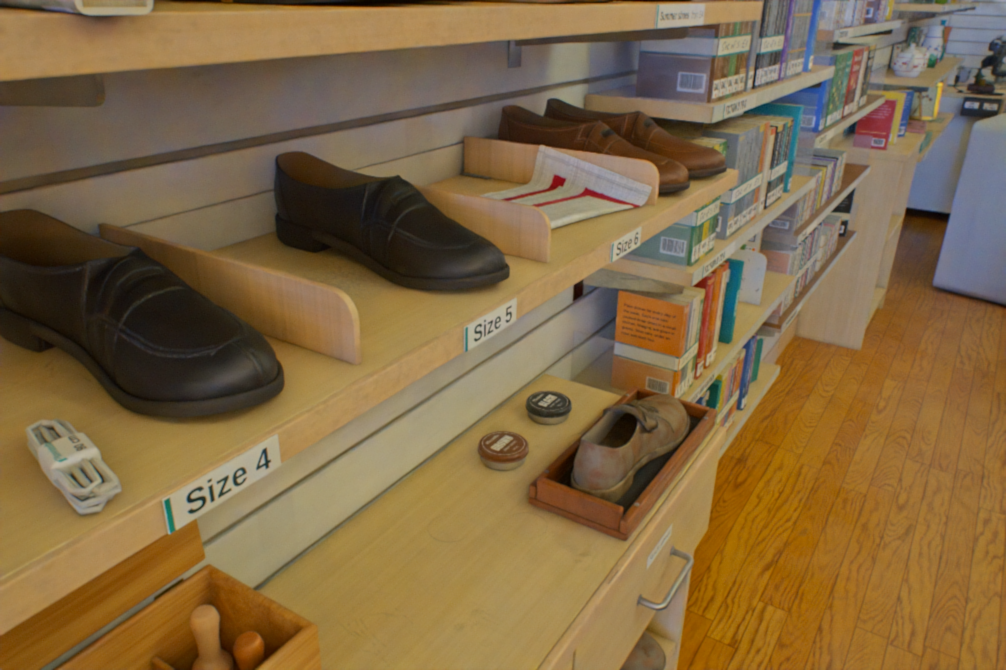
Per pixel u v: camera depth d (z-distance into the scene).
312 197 0.704
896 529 2.304
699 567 2.134
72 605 0.661
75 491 0.364
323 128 0.840
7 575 0.332
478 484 1.100
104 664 0.685
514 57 1.094
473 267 0.635
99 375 0.480
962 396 3.077
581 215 0.841
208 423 0.448
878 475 2.560
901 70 3.725
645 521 1.031
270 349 0.471
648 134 1.067
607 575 0.938
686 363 1.446
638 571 1.022
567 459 1.113
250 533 0.872
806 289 2.480
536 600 0.895
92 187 0.626
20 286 0.506
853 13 2.103
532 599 0.896
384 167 0.920
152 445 0.426
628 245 0.819
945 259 4.079
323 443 0.943
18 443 0.425
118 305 0.470
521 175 1.002
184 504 0.394
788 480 2.523
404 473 1.109
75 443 0.395
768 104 1.791
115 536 0.366
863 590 2.066
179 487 0.392
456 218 0.757
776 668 1.822
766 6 1.354
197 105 0.690
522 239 0.724
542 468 1.140
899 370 3.277
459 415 1.201
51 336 0.509
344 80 0.833
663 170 0.947
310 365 0.518
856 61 2.304
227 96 0.714
